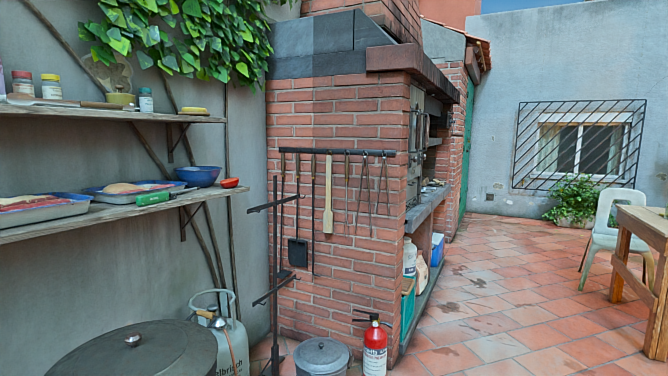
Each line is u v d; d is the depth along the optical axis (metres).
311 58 1.874
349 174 1.868
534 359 2.018
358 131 1.809
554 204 5.358
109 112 1.025
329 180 1.867
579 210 4.932
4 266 0.995
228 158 1.779
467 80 4.569
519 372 1.906
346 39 1.780
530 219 5.467
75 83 1.128
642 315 2.519
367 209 1.847
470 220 5.370
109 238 1.271
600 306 2.656
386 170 1.726
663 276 1.935
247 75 1.715
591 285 3.036
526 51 5.246
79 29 1.078
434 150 3.403
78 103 0.965
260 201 2.082
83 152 1.168
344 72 1.799
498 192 5.698
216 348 1.048
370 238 1.867
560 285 3.035
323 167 1.934
